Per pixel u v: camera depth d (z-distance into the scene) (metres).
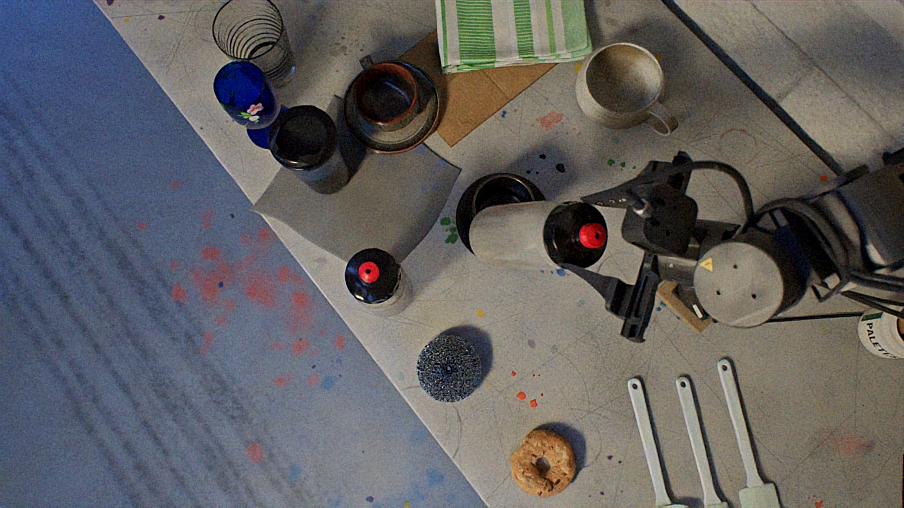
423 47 1.061
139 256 1.942
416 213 1.008
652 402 0.941
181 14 1.092
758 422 0.931
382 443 1.811
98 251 1.949
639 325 0.577
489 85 1.043
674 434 0.931
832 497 0.908
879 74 0.847
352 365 1.857
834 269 0.492
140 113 2.035
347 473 1.798
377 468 1.798
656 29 1.058
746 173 1.005
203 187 1.979
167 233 1.954
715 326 0.960
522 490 0.923
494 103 1.037
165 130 2.021
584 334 0.964
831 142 1.000
